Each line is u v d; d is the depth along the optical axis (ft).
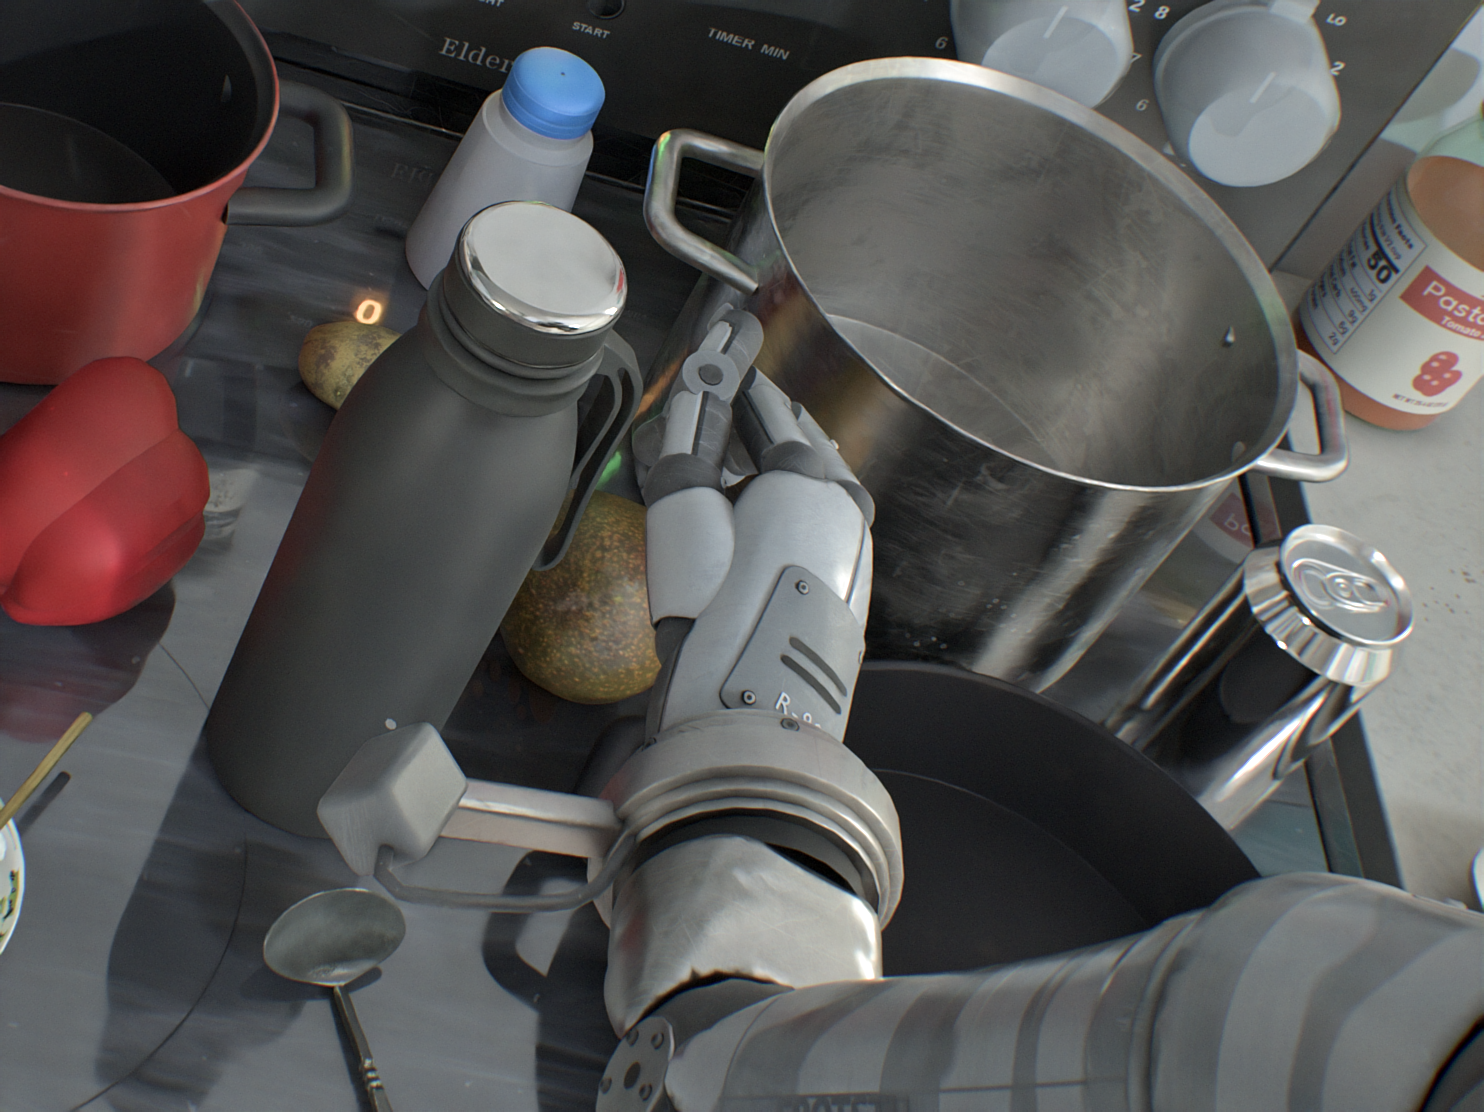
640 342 3.318
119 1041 2.375
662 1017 1.449
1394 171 3.859
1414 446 3.772
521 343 2.096
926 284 3.417
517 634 2.717
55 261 2.729
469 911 2.613
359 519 2.257
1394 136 3.807
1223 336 3.113
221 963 2.470
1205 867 2.854
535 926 2.629
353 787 1.478
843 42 3.380
